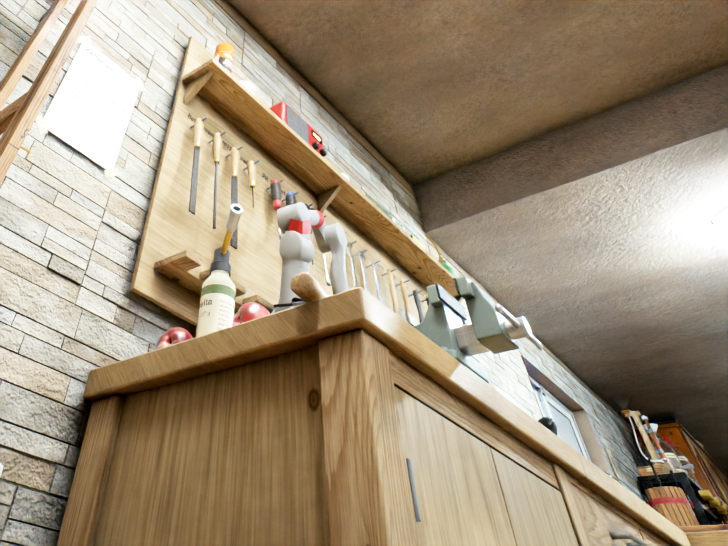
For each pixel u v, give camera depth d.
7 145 0.704
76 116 1.162
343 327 0.636
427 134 2.555
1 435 0.746
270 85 2.048
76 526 0.707
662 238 2.493
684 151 2.125
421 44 2.218
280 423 0.632
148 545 0.638
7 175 0.961
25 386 0.802
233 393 0.702
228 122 1.596
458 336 0.823
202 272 1.093
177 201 1.235
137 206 1.179
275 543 0.550
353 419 0.567
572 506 0.862
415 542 0.507
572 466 0.920
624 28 2.108
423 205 2.682
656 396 3.629
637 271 2.667
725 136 2.058
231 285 0.927
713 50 2.148
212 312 0.877
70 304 0.928
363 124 2.538
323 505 0.544
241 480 0.617
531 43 2.181
